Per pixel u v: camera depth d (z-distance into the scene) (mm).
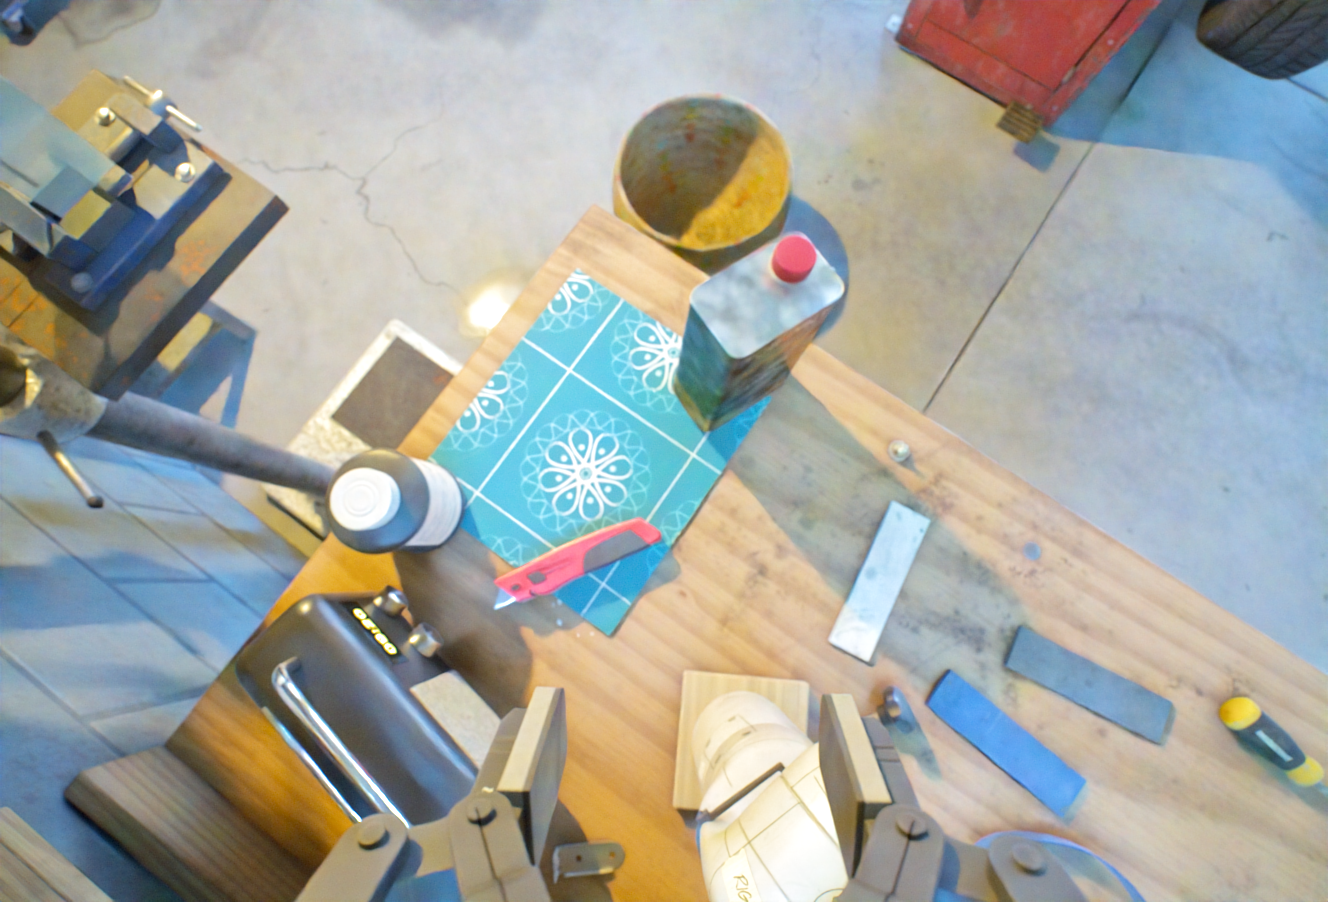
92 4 1847
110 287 701
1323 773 612
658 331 696
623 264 715
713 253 1403
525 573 622
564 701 170
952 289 1680
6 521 839
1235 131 1778
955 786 609
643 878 592
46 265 712
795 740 427
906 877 113
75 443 1227
